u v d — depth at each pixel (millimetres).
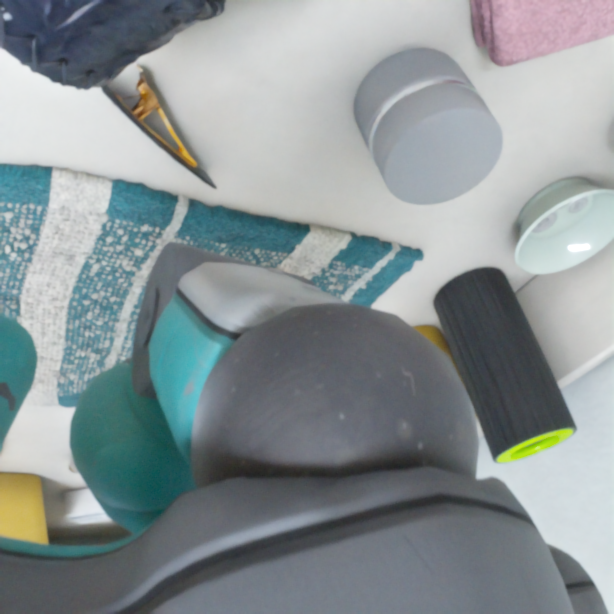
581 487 422
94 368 436
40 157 259
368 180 328
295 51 244
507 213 386
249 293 50
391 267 403
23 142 248
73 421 86
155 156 277
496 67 273
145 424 80
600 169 364
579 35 227
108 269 334
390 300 454
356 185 330
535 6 211
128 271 344
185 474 84
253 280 56
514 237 415
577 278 433
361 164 316
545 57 272
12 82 220
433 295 463
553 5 211
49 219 289
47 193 272
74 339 394
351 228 364
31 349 119
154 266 82
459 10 240
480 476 518
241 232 336
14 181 259
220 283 56
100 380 87
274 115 273
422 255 397
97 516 711
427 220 374
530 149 333
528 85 287
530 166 347
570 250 412
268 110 269
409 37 248
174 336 57
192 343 52
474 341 413
